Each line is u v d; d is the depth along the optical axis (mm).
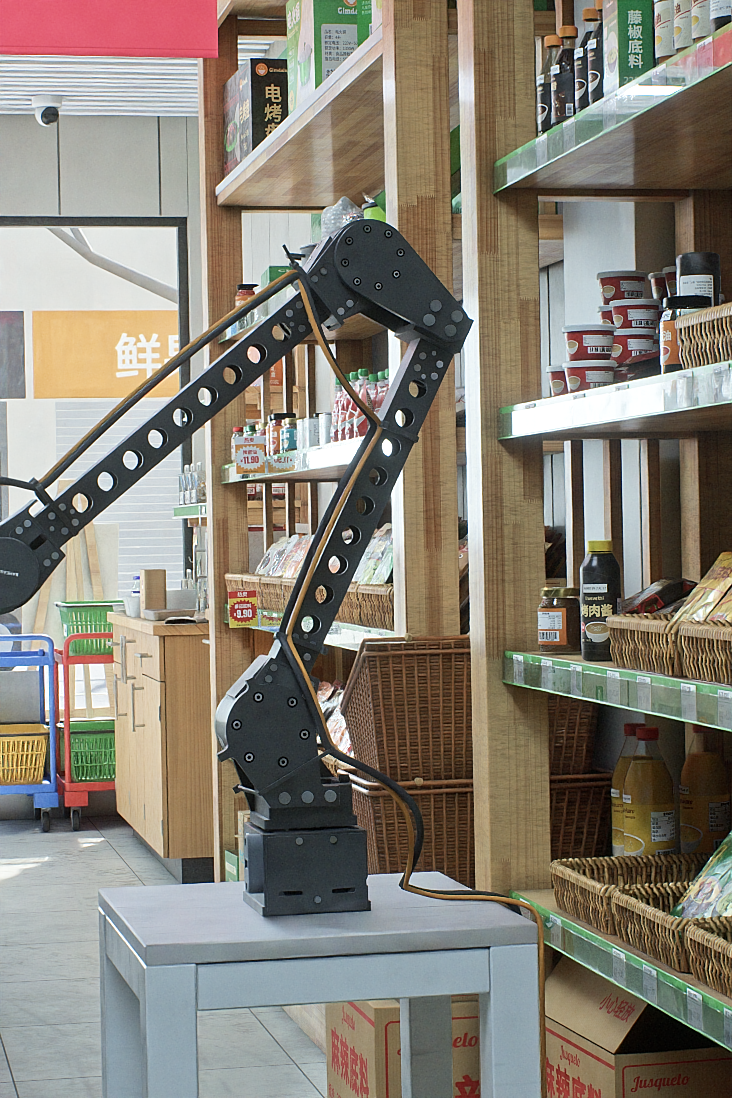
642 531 4244
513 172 4002
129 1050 2193
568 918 3820
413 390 4714
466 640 4756
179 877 8273
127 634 9127
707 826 4096
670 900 3628
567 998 3975
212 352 7234
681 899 3590
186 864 8214
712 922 3300
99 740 9823
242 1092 5158
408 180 4712
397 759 4398
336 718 6150
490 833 4122
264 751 2051
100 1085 5251
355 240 2068
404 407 2104
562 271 5399
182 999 1918
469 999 4256
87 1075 5351
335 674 7454
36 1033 5816
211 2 6431
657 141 3655
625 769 4081
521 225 4130
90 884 8292
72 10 6361
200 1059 5491
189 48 6420
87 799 9758
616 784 4089
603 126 3516
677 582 4030
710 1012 3156
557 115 3853
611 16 3532
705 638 3302
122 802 9429
